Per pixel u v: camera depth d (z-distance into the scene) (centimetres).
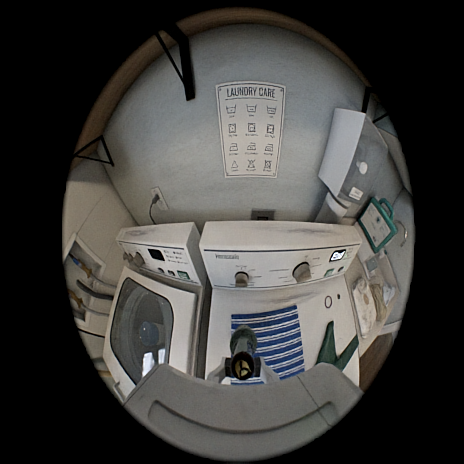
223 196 38.0
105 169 17.3
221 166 29.8
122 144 15.4
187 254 25.7
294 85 10.9
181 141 22.9
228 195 37.7
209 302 39.4
